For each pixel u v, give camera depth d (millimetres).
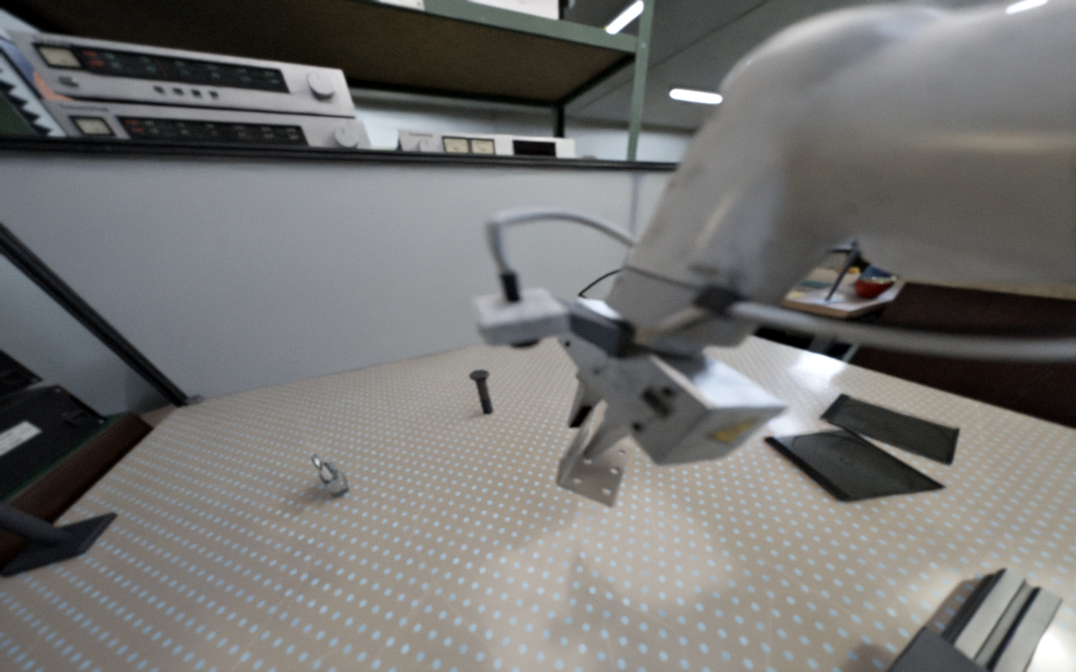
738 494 385
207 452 498
